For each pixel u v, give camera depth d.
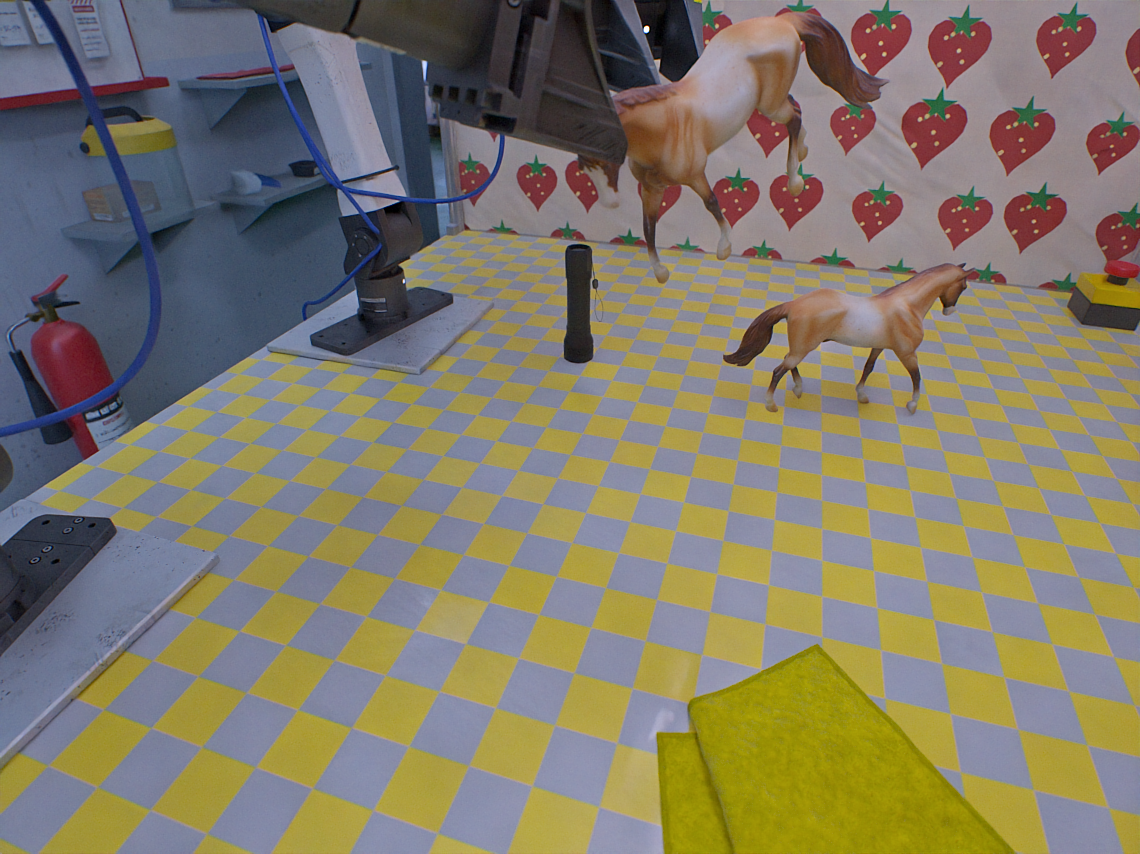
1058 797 0.342
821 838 0.316
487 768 0.358
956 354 0.793
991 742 0.369
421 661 0.417
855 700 0.390
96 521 0.499
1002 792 0.345
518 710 0.388
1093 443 0.630
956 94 0.887
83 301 1.838
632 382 0.729
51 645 0.412
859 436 0.639
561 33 0.306
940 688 0.400
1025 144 0.893
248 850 0.320
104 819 0.330
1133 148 0.857
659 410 0.679
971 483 0.576
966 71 0.870
